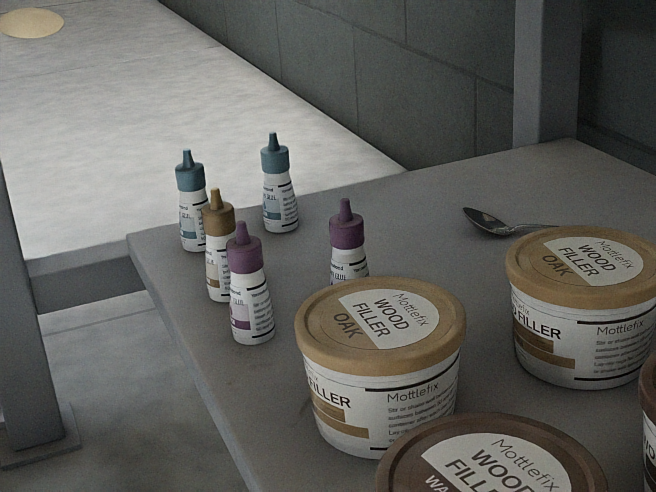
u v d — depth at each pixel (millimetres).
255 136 1691
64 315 1122
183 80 2088
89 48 2455
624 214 789
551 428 419
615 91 957
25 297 816
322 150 1597
